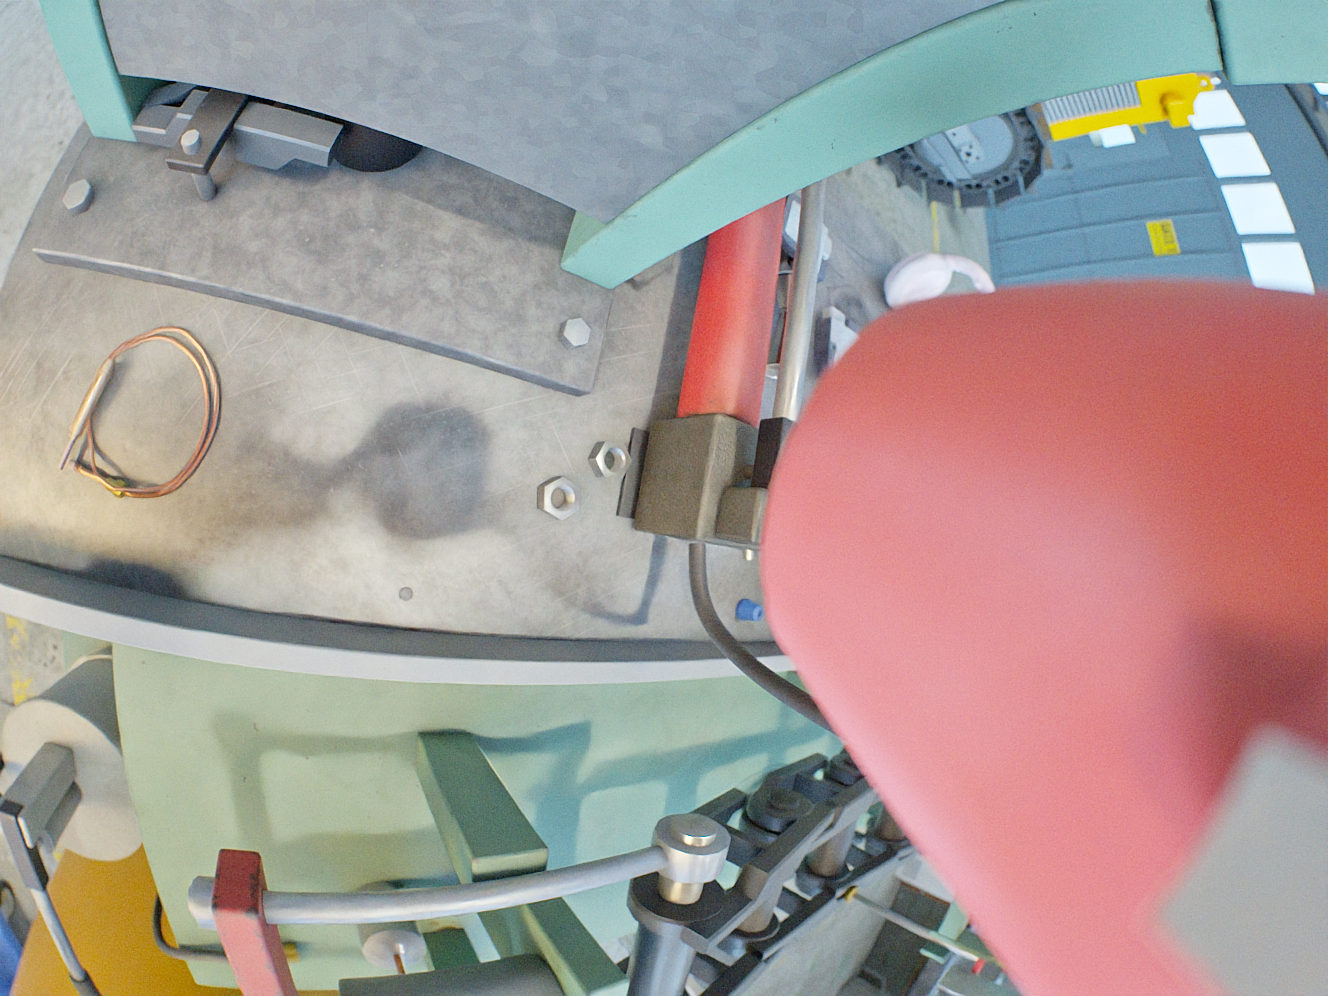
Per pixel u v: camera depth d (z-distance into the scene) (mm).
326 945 336
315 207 235
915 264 619
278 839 327
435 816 350
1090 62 86
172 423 210
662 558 458
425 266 289
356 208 253
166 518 211
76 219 121
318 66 138
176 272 183
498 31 137
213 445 231
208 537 231
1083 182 2879
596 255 324
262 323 243
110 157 125
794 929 490
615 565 427
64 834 185
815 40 129
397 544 315
